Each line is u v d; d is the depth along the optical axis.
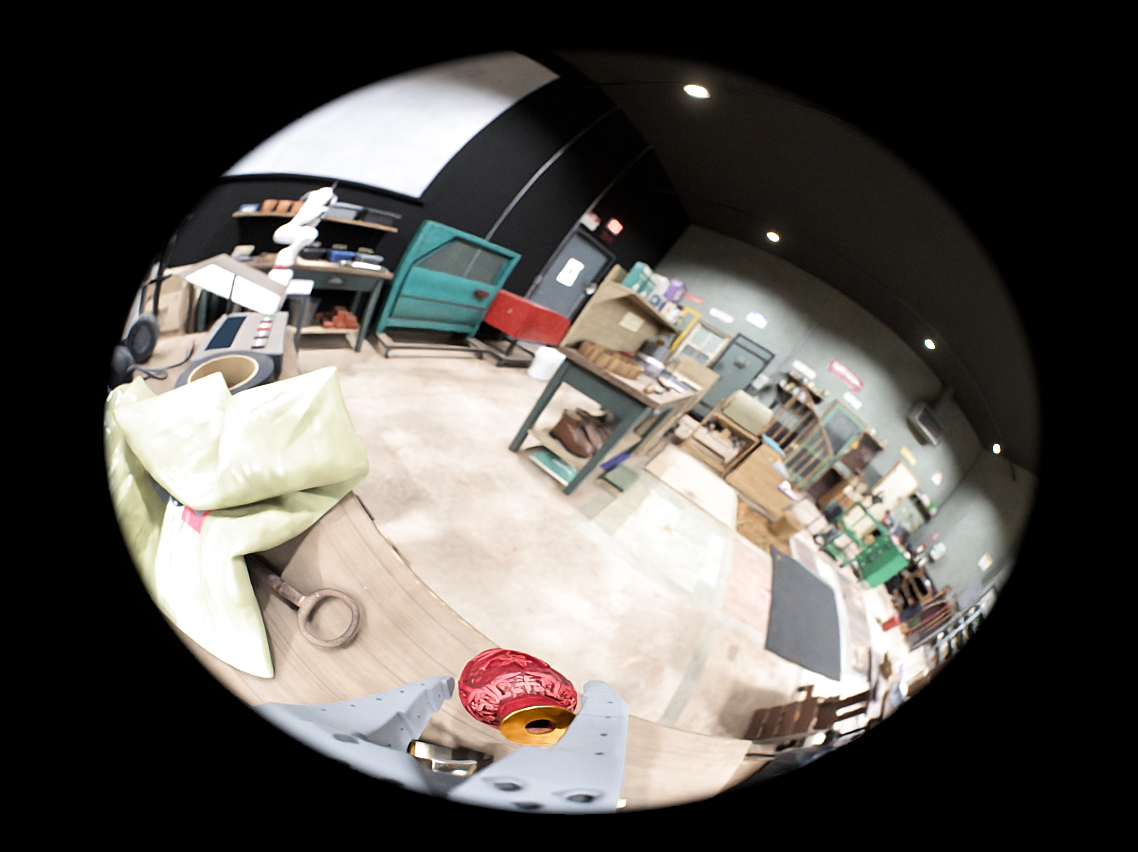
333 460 0.142
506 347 3.728
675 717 0.456
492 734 0.053
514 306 2.608
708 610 1.118
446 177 1.304
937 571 1.447
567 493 1.549
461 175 1.385
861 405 3.663
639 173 2.412
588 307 1.206
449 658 0.098
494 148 1.223
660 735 0.066
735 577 1.458
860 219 1.163
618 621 0.914
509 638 0.689
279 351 0.187
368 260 1.447
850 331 3.445
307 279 1.024
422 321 2.241
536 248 2.852
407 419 1.472
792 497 2.574
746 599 1.283
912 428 3.002
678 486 2.258
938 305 1.164
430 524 0.984
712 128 0.955
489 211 1.981
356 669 0.061
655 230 3.937
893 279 1.690
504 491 1.363
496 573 0.927
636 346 2.018
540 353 2.952
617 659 0.728
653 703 0.532
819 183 1.047
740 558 1.684
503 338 3.692
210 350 0.113
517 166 1.579
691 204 3.432
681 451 3.145
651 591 1.138
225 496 0.066
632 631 0.882
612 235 3.450
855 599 1.676
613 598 1.027
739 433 2.957
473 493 1.252
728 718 0.421
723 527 1.996
